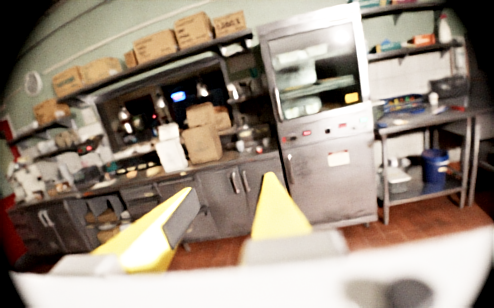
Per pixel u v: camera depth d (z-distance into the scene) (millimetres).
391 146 2397
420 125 1632
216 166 1920
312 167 1796
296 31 1466
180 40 1990
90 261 56
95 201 2391
